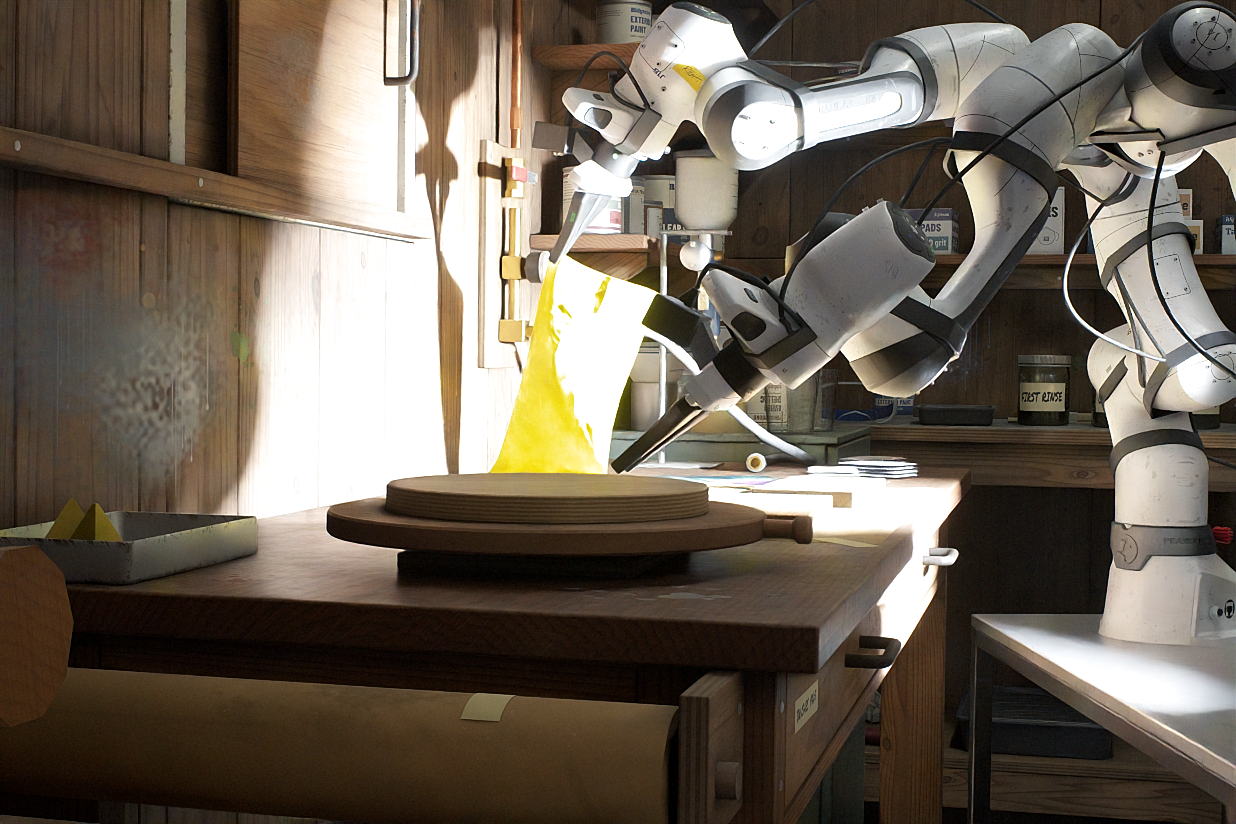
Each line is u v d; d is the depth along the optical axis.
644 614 1.116
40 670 0.317
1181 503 2.156
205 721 1.085
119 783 1.101
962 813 3.634
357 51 1.920
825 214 1.624
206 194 1.566
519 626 1.125
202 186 1.558
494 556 1.319
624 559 1.301
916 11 3.613
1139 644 2.147
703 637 1.096
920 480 2.360
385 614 1.147
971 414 3.179
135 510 1.517
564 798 1.025
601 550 1.237
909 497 2.068
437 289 2.223
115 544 1.217
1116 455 2.205
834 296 1.578
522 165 2.412
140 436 1.524
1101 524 3.551
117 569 1.218
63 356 1.401
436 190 2.213
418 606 1.143
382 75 1.990
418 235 2.072
